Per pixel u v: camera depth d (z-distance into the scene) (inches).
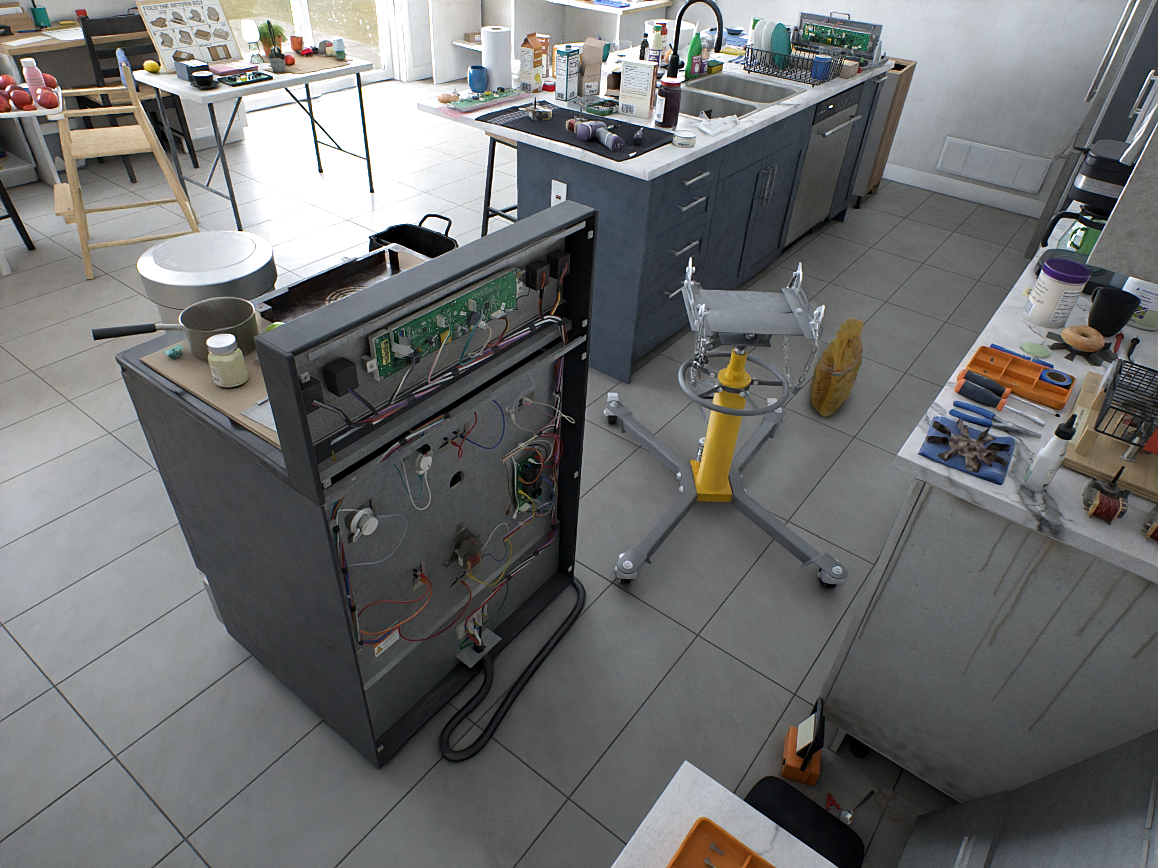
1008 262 171.18
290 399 44.55
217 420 54.69
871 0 193.61
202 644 81.89
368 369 50.98
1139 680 52.26
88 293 139.52
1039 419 58.97
